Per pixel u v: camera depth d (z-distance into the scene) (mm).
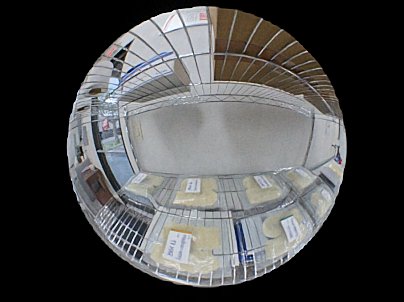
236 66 102
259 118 311
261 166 390
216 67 115
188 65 253
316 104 112
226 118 324
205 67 255
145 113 333
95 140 468
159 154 404
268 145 348
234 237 292
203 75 268
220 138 354
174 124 345
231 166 399
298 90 111
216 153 380
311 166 370
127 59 197
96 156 526
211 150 376
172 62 111
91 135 422
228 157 383
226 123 331
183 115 330
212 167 407
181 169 425
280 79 106
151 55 219
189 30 158
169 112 328
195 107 316
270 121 309
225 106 307
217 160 392
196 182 279
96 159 550
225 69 120
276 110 289
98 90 52
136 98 194
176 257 60
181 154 394
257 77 130
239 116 317
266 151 359
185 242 96
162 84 154
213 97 299
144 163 436
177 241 95
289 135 319
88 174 344
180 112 326
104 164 605
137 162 390
